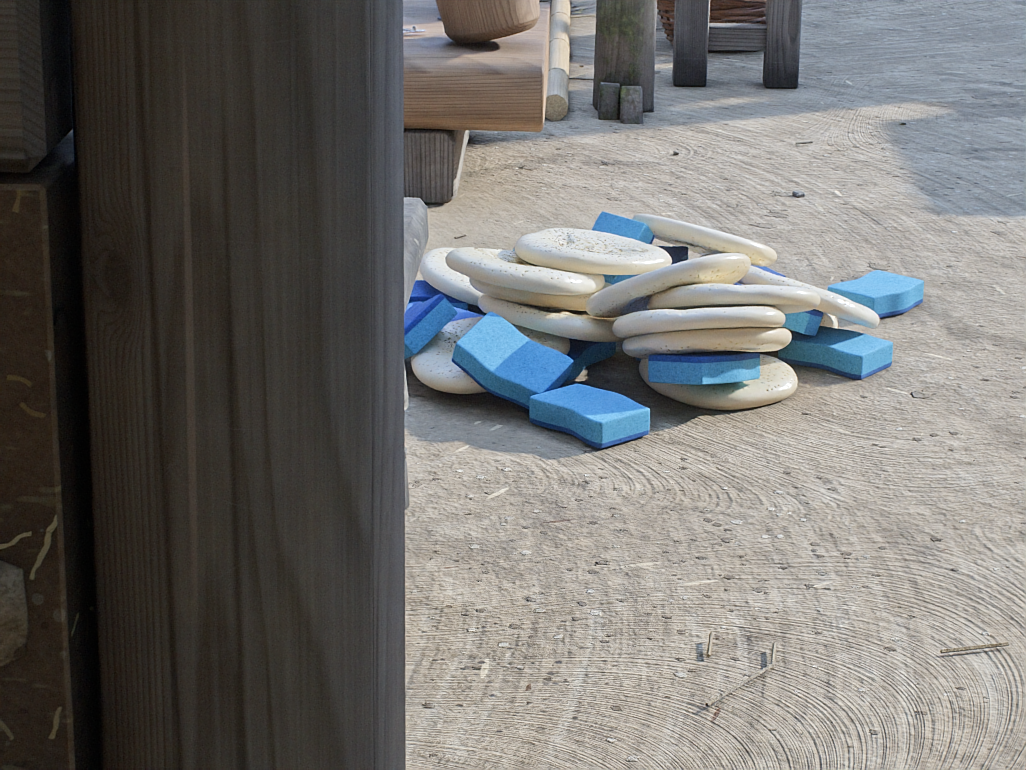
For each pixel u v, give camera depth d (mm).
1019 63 4082
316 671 1060
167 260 990
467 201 3064
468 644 1744
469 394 2304
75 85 1000
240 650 1045
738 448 2165
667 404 2283
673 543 1940
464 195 3095
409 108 2974
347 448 1037
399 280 1059
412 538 1942
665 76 3920
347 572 1055
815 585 1860
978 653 1741
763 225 2964
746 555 1917
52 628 1061
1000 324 2559
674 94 3773
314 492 1033
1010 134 3513
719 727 1619
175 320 998
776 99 3745
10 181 1003
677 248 2590
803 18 4512
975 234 2935
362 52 987
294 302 1000
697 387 2275
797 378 2367
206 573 1034
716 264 2256
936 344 2485
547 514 1999
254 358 1002
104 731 1090
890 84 3880
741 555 1917
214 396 1008
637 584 1857
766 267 2663
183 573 1035
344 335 1020
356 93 991
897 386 2347
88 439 1071
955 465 2129
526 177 3200
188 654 1047
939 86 3869
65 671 1068
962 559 1915
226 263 990
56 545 1048
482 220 2968
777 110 3661
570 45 4192
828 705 1654
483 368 2233
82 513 1089
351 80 988
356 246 1011
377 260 1029
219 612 1040
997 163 3323
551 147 3383
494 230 2921
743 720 1630
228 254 988
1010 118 3627
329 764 1078
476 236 2891
